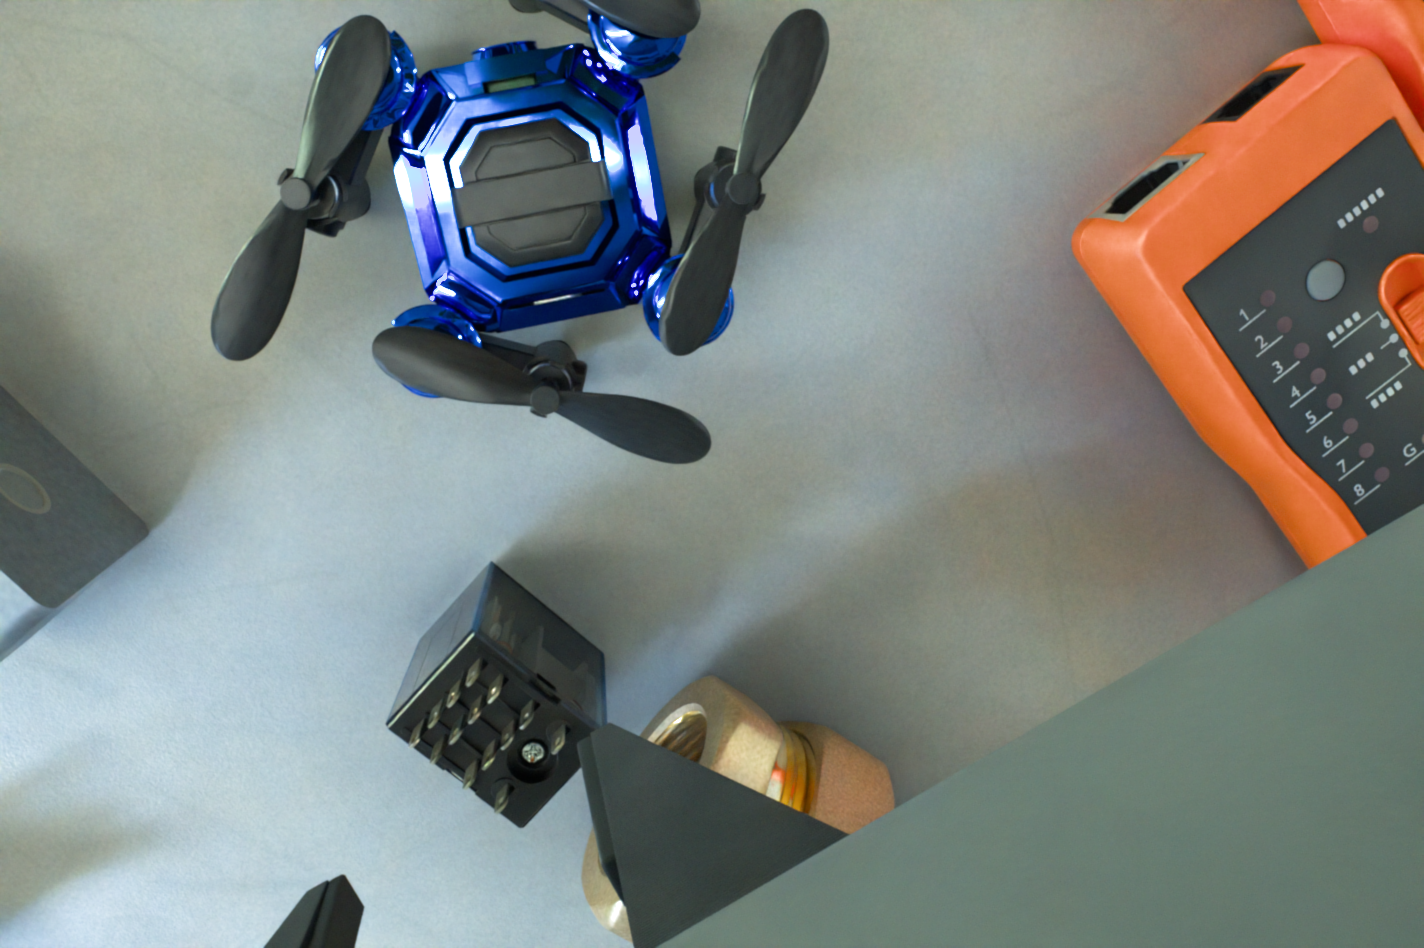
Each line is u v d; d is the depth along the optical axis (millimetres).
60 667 202
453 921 223
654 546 207
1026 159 196
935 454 208
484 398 160
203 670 205
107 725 205
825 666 217
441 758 175
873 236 197
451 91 159
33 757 205
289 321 191
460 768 176
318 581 203
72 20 176
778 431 204
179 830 212
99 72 178
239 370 192
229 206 185
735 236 161
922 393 205
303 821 214
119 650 202
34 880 212
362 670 208
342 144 151
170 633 202
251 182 184
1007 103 194
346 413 195
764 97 156
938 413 206
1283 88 177
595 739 129
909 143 194
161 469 195
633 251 166
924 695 221
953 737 224
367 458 198
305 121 151
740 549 209
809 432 205
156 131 181
